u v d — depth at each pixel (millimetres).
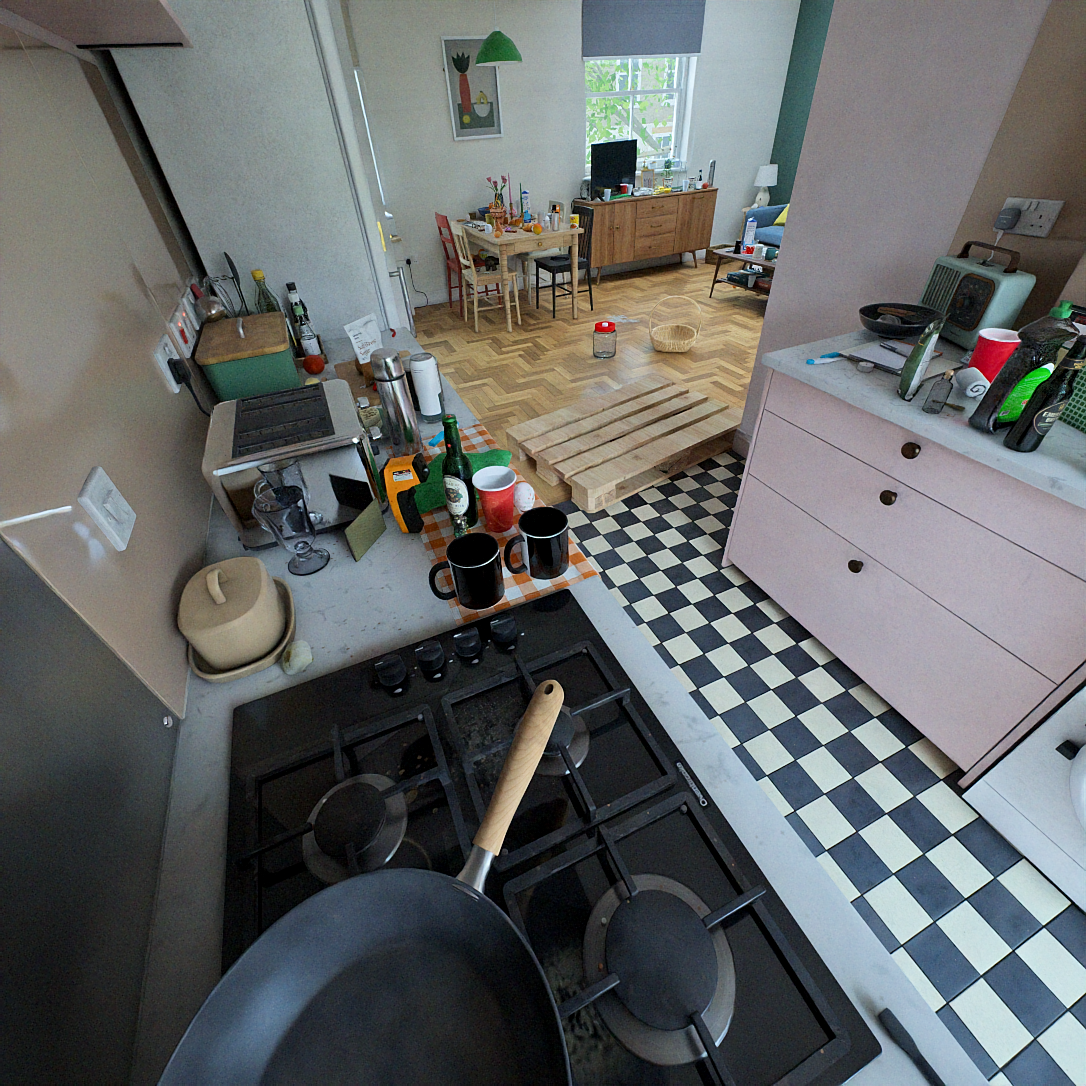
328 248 1752
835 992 435
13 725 420
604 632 760
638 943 447
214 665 726
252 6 1371
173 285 1355
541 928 480
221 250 1640
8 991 347
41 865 404
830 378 1405
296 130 1547
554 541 799
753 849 528
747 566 1988
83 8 899
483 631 763
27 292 645
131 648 618
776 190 6171
